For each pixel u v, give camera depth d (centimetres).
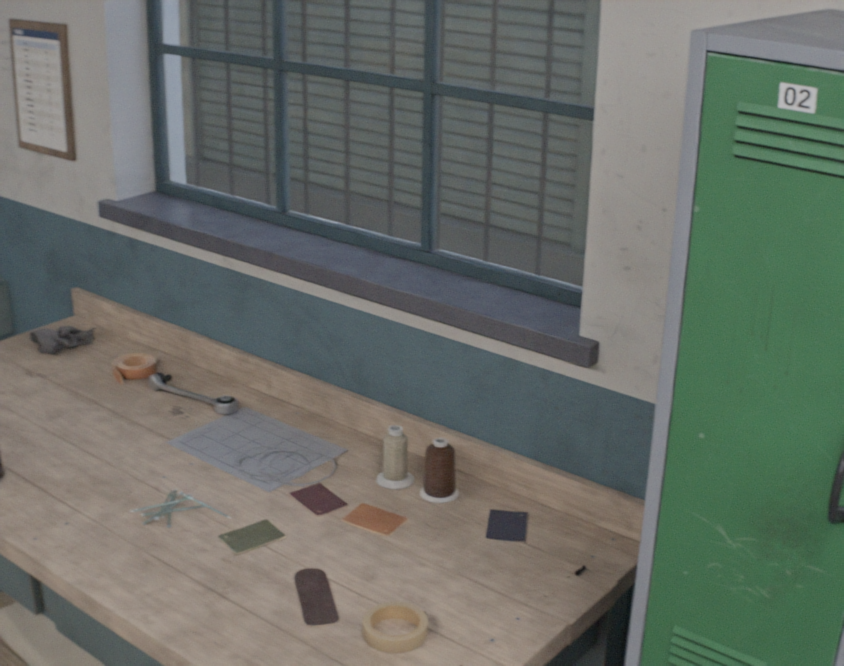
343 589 182.5
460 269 223.8
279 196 250.7
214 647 167.4
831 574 126.6
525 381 205.9
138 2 258.9
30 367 260.3
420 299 212.2
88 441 227.3
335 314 232.1
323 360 238.4
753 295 123.3
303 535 197.3
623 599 200.1
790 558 129.5
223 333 257.2
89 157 271.3
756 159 118.4
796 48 112.1
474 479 217.1
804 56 111.8
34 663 247.2
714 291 126.2
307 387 240.5
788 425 125.0
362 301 226.2
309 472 218.1
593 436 199.8
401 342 222.7
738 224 122.0
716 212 123.3
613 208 184.0
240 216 258.0
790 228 118.3
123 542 193.2
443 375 218.2
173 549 191.8
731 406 129.0
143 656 179.1
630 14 171.8
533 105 202.5
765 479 128.8
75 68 265.1
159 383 248.0
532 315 203.8
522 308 206.9
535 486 208.4
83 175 275.0
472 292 214.2
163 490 210.2
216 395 249.0
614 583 185.3
